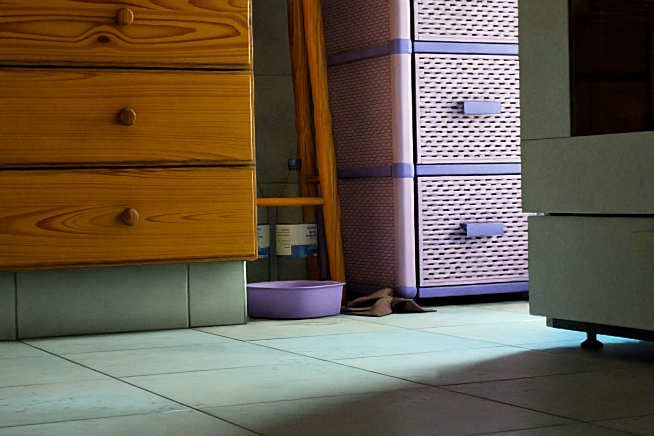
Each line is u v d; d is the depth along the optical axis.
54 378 1.905
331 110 3.142
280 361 2.034
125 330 2.510
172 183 2.473
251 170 2.543
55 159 2.382
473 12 2.914
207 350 2.196
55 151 2.382
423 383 1.775
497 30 2.941
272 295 2.681
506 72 2.950
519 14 2.107
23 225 2.359
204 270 2.574
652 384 1.719
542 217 2.086
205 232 2.501
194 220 2.491
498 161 2.943
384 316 2.708
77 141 2.398
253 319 2.707
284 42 3.216
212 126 2.504
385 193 2.919
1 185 2.343
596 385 1.722
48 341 2.386
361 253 3.028
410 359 2.023
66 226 2.391
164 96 2.465
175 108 2.474
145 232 2.452
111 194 2.425
